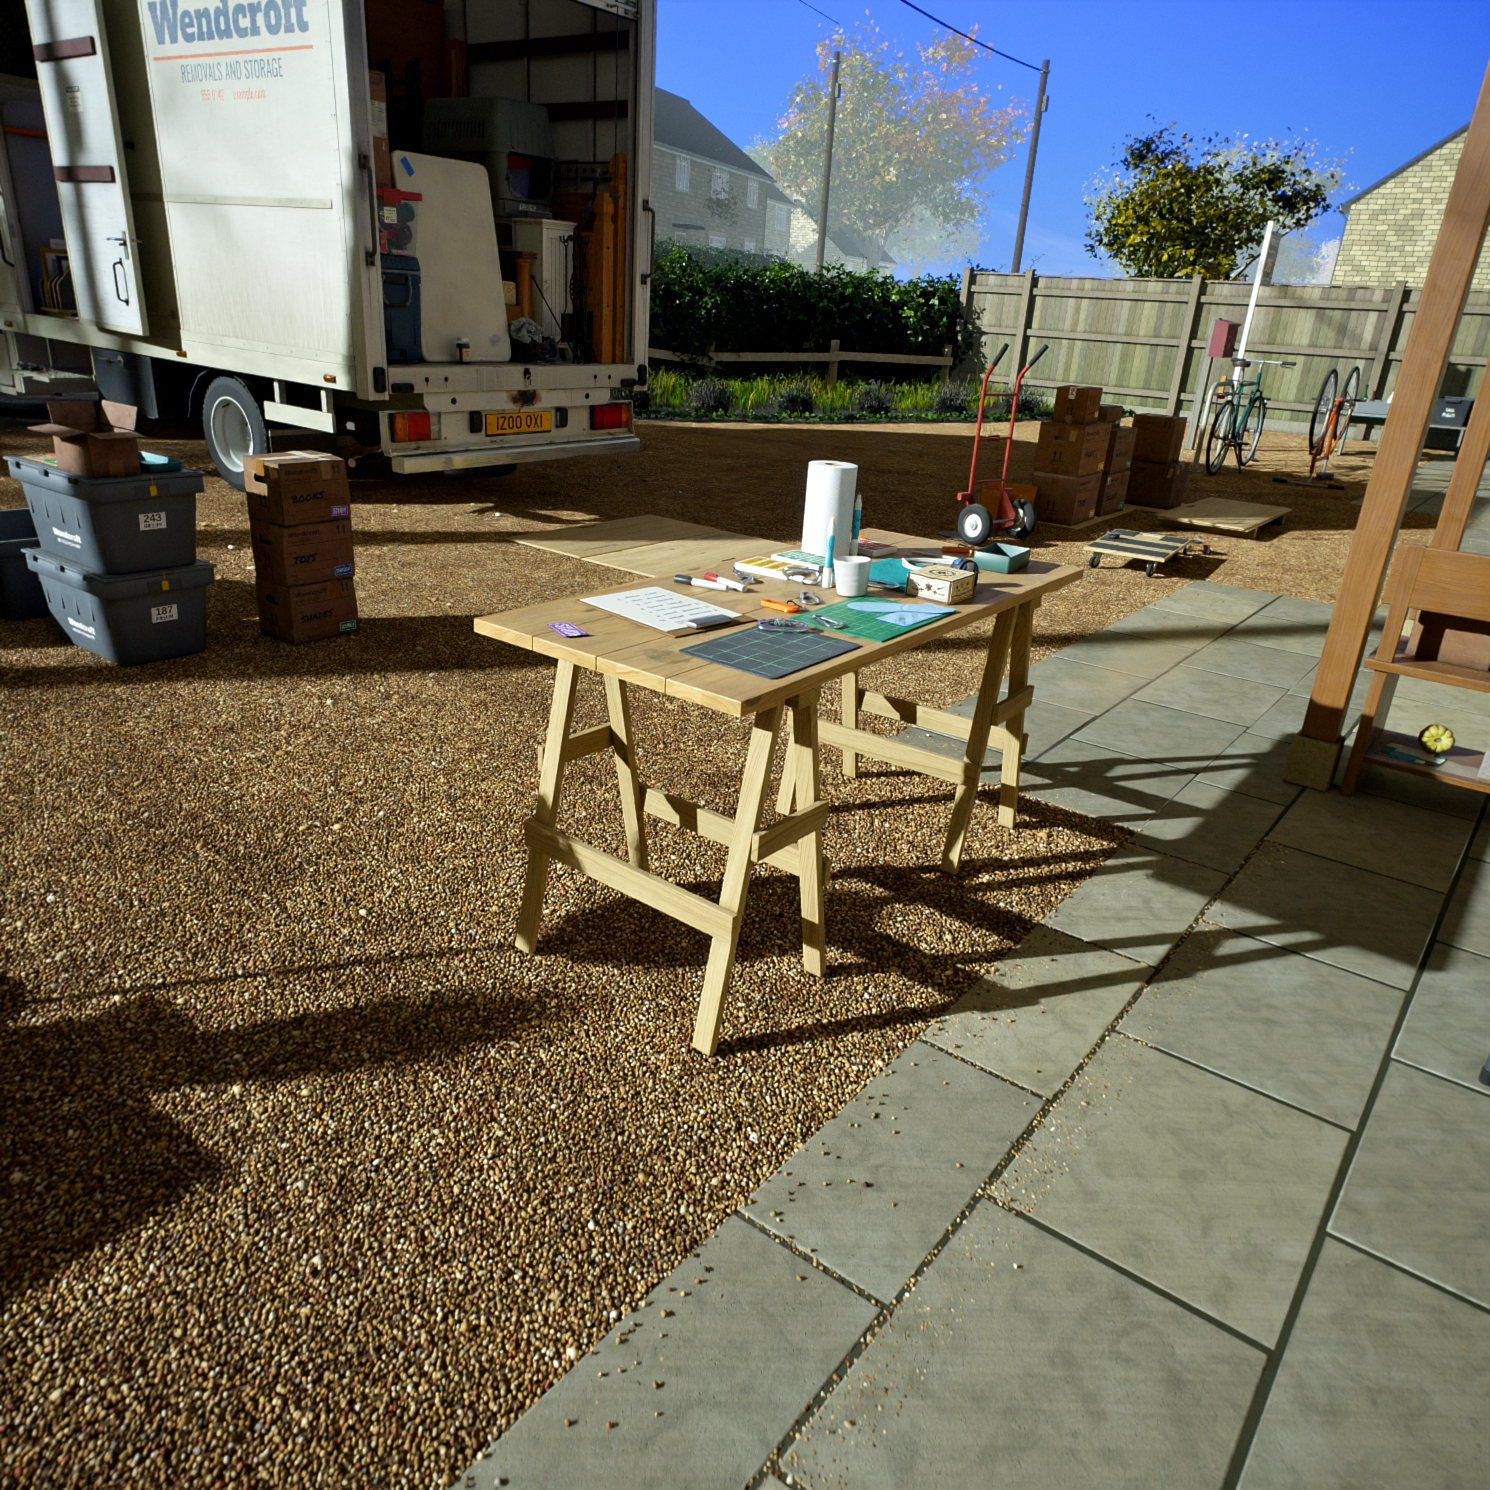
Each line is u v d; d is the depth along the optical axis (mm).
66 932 2489
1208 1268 1800
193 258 6647
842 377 17244
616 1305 1669
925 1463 1474
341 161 5660
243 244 6326
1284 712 4374
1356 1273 1816
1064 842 3190
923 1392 1566
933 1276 1748
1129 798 3508
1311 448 10137
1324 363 14849
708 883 2850
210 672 4072
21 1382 1521
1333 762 3607
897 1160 1973
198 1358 1556
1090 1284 1755
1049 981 2527
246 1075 2092
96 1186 1825
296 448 6962
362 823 3056
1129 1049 2314
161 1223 1762
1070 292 16475
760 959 2542
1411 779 3800
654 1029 2276
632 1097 2093
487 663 4352
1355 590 3454
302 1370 1551
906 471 9957
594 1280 1705
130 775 3243
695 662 2043
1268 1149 2065
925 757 2954
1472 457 4904
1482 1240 1900
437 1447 1460
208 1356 1559
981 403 6880
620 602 2374
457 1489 1408
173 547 4070
